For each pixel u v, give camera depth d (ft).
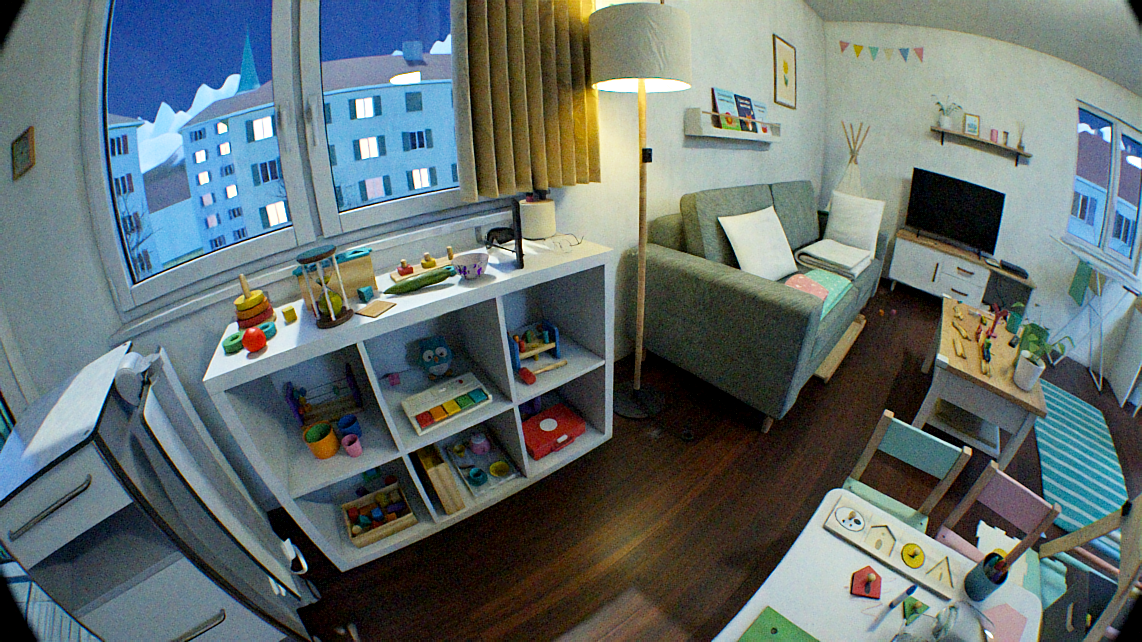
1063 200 3.490
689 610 2.517
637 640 2.316
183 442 1.324
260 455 2.030
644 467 4.160
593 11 3.265
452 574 2.920
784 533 3.067
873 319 6.958
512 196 4.308
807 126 8.443
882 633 0.963
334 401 3.329
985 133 5.136
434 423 3.117
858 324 6.606
